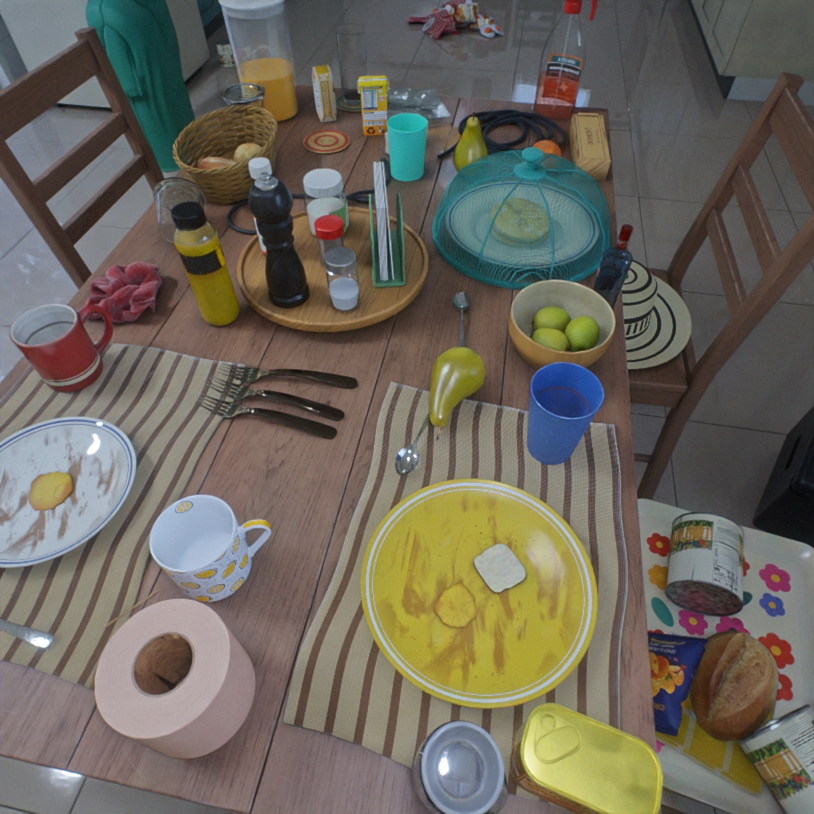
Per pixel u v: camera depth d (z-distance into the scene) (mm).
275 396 747
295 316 823
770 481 1487
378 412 751
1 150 1042
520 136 1210
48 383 757
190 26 3073
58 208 2404
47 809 1098
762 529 1440
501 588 590
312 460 704
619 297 893
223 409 748
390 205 1059
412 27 3720
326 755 507
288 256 781
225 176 1005
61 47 2726
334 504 665
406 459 698
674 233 2273
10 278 2113
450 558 616
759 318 1009
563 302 833
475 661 548
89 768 501
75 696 538
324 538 638
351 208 989
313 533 642
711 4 3283
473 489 657
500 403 773
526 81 3185
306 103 1329
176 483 680
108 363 805
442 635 565
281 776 497
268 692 539
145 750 510
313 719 521
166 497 668
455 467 694
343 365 804
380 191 796
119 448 697
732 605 829
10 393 768
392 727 517
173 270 940
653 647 804
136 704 442
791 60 2853
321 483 683
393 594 587
